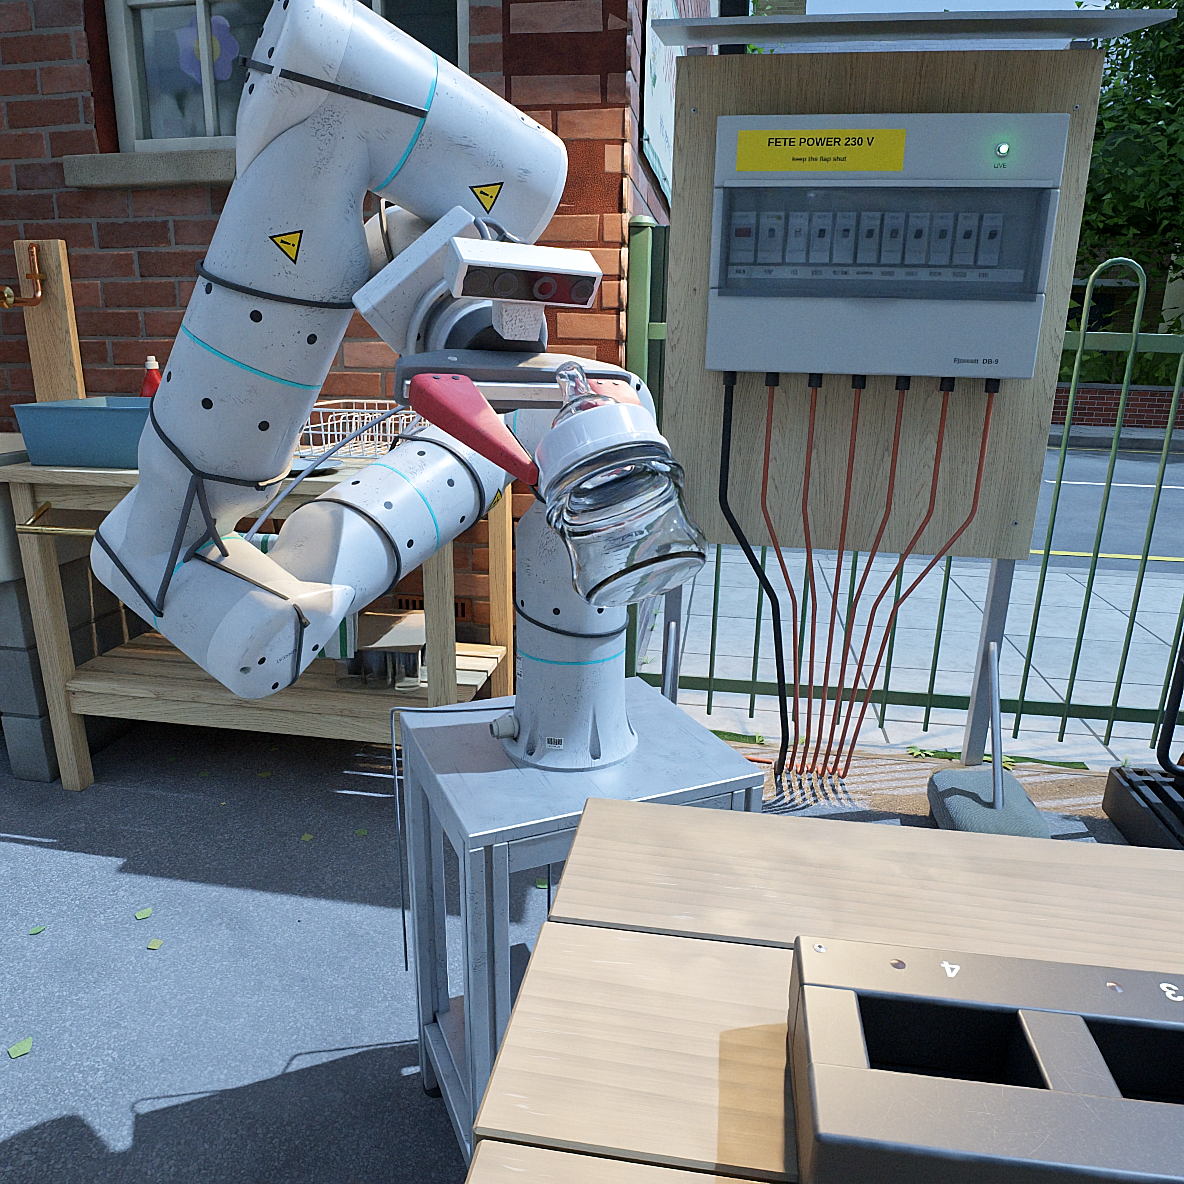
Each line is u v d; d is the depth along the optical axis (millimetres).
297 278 566
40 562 1881
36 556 1878
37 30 2104
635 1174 327
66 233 2239
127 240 2216
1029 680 2837
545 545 893
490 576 2241
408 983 1454
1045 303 1688
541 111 1974
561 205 2025
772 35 1590
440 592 1745
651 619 3420
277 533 2386
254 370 584
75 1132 1155
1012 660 3019
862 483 1843
